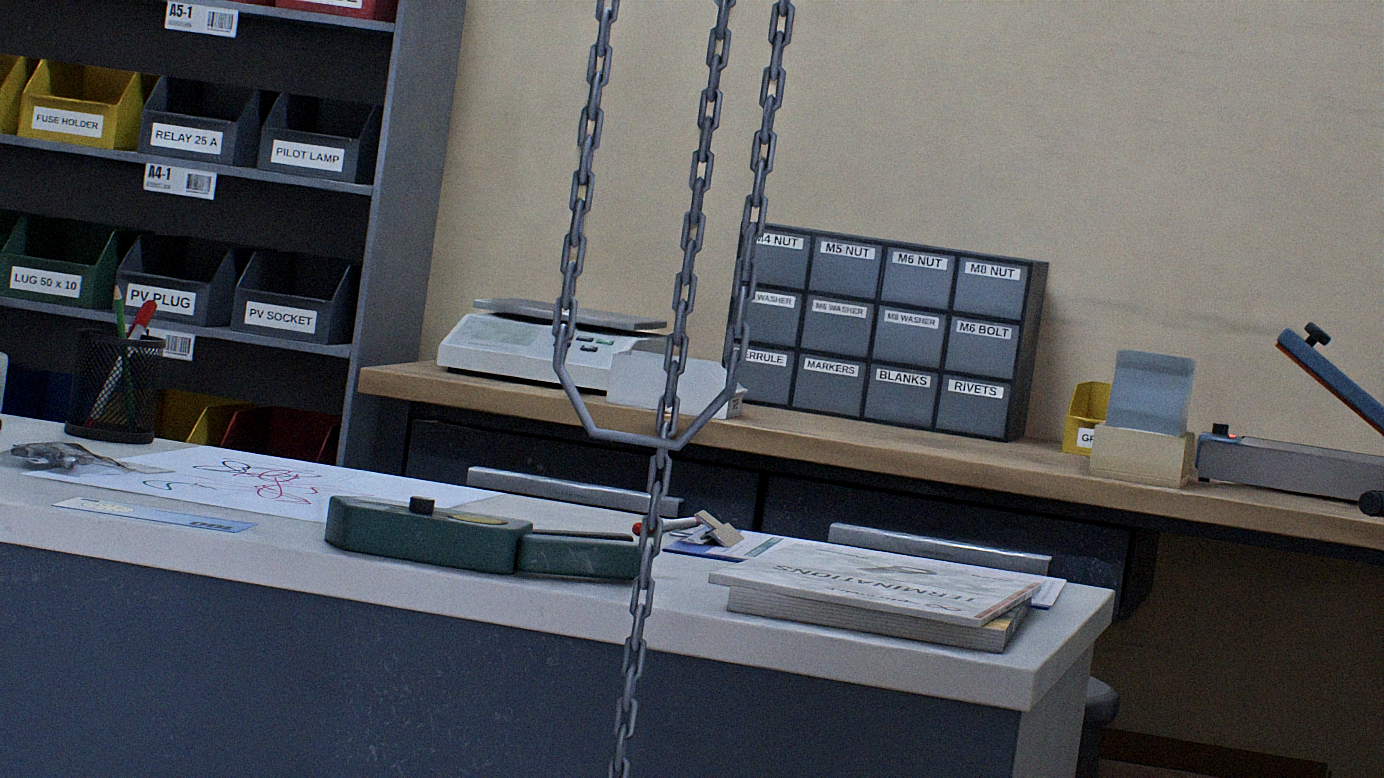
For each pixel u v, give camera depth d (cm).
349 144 492.4
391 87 489.9
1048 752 273.3
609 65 218.9
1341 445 506.9
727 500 461.1
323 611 256.4
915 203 518.4
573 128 528.2
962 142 516.9
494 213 530.8
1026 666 245.3
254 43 524.3
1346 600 507.2
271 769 257.4
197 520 262.5
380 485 304.6
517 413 463.3
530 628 251.2
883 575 268.1
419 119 503.8
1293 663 508.8
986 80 516.0
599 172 527.5
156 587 258.9
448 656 254.6
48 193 530.9
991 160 516.1
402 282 507.2
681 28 524.8
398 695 255.4
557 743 253.2
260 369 524.9
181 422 522.7
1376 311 505.7
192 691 258.5
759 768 250.3
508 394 463.5
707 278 524.6
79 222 524.4
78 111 499.3
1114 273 512.9
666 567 274.3
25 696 261.0
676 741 251.5
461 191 531.7
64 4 530.0
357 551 256.9
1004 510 501.2
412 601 252.8
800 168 521.6
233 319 495.3
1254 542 449.7
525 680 253.6
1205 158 510.0
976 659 245.3
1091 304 513.6
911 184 518.4
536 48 529.1
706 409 218.0
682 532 297.3
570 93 528.2
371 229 490.8
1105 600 294.6
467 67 531.2
